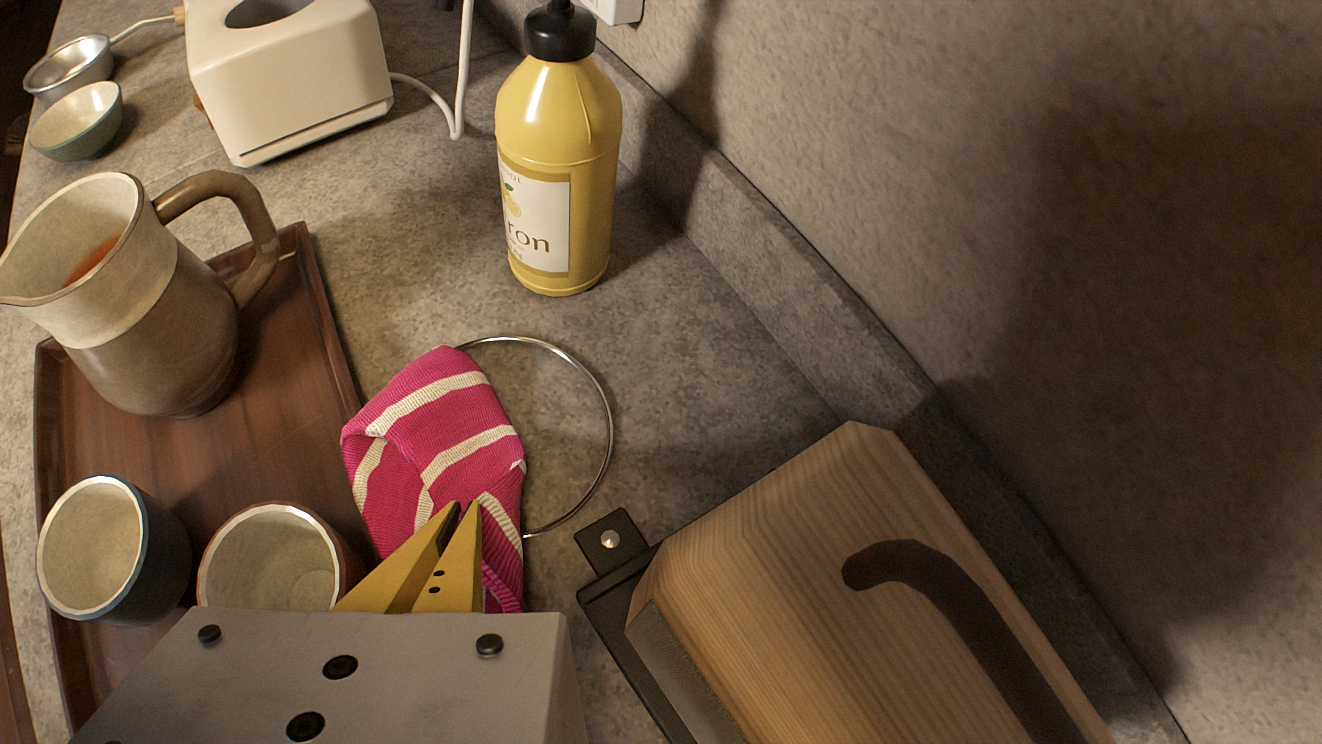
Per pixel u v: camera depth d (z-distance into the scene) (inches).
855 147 9.93
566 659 4.88
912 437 11.36
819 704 5.44
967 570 6.30
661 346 13.73
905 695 5.55
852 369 12.12
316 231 14.19
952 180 8.52
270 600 9.16
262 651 4.45
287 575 9.53
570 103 9.55
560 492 11.77
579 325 13.73
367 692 4.10
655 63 13.74
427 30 19.42
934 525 6.53
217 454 10.76
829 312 11.95
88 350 7.86
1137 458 7.51
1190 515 6.92
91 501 8.17
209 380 10.15
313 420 11.46
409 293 13.59
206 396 10.49
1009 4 6.23
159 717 3.51
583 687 10.02
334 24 12.72
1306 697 5.59
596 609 10.46
